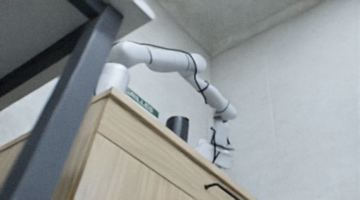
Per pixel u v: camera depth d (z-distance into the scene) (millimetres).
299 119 1938
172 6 2678
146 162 978
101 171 846
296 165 1758
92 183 810
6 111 1301
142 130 1028
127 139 963
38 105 1419
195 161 1157
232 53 2757
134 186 904
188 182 1078
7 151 1168
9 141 1205
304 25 2456
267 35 2639
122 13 706
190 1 2647
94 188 808
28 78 785
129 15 708
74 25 733
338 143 1701
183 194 1035
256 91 2298
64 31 744
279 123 2003
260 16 2687
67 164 869
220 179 1212
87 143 882
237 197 1163
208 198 1117
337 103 1858
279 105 2095
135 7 695
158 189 965
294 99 2056
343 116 1784
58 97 501
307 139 1821
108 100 978
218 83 2605
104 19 652
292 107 2025
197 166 1152
